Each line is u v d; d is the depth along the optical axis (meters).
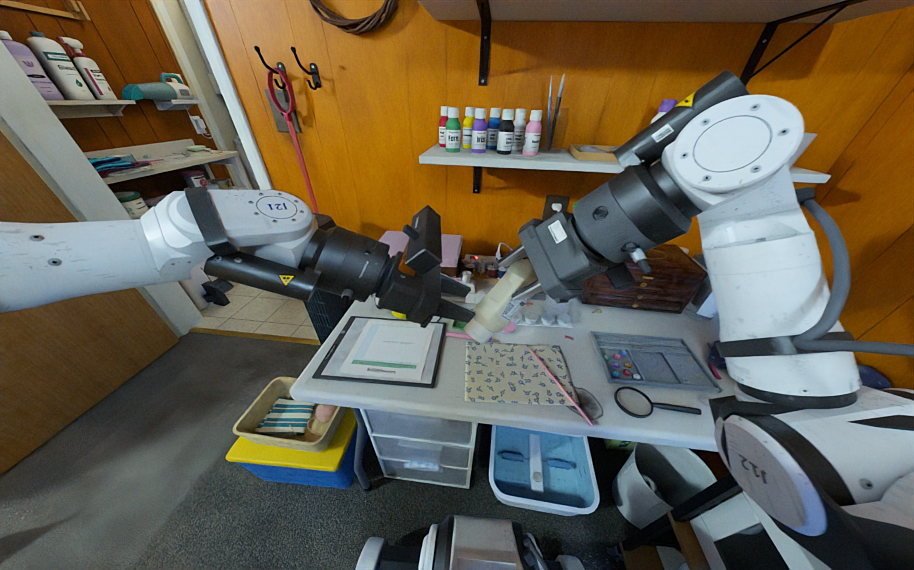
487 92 0.732
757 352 0.218
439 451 0.943
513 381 0.587
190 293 1.721
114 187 1.561
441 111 0.710
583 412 0.527
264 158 0.903
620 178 0.268
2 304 0.198
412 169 0.871
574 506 0.955
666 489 0.994
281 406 0.994
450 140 0.672
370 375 0.584
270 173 0.931
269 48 0.727
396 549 0.747
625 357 0.646
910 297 0.586
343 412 0.979
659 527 0.669
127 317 1.323
